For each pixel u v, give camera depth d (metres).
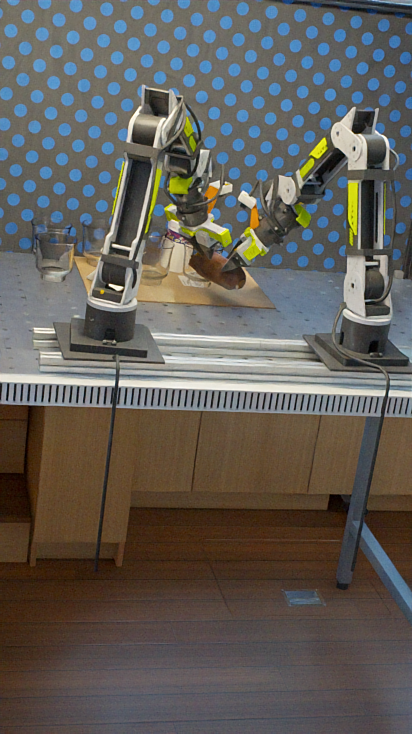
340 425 3.687
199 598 3.274
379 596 3.404
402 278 3.127
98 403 2.234
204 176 2.576
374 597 3.396
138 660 2.975
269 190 2.645
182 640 3.079
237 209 2.984
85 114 2.822
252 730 2.780
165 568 3.396
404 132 3.004
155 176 2.234
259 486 3.705
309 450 3.696
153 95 2.289
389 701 2.951
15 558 3.321
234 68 2.857
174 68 2.827
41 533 3.264
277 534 3.664
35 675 2.866
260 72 2.873
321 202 3.025
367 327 2.376
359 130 2.444
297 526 3.728
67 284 2.730
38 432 3.251
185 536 3.580
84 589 3.242
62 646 2.988
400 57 2.932
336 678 3.012
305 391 2.318
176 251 2.878
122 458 3.234
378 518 3.848
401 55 2.931
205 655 3.031
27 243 2.903
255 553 3.540
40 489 3.216
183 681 2.919
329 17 2.861
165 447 3.588
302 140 2.956
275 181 2.614
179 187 2.523
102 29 2.760
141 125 2.249
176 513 3.706
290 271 3.061
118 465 3.239
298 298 2.857
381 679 3.033
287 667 3.028
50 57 2.758
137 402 2.249
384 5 2.859
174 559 3.448
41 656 2.939
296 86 2.904
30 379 2.198
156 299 2.699
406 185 3.056
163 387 2.245
